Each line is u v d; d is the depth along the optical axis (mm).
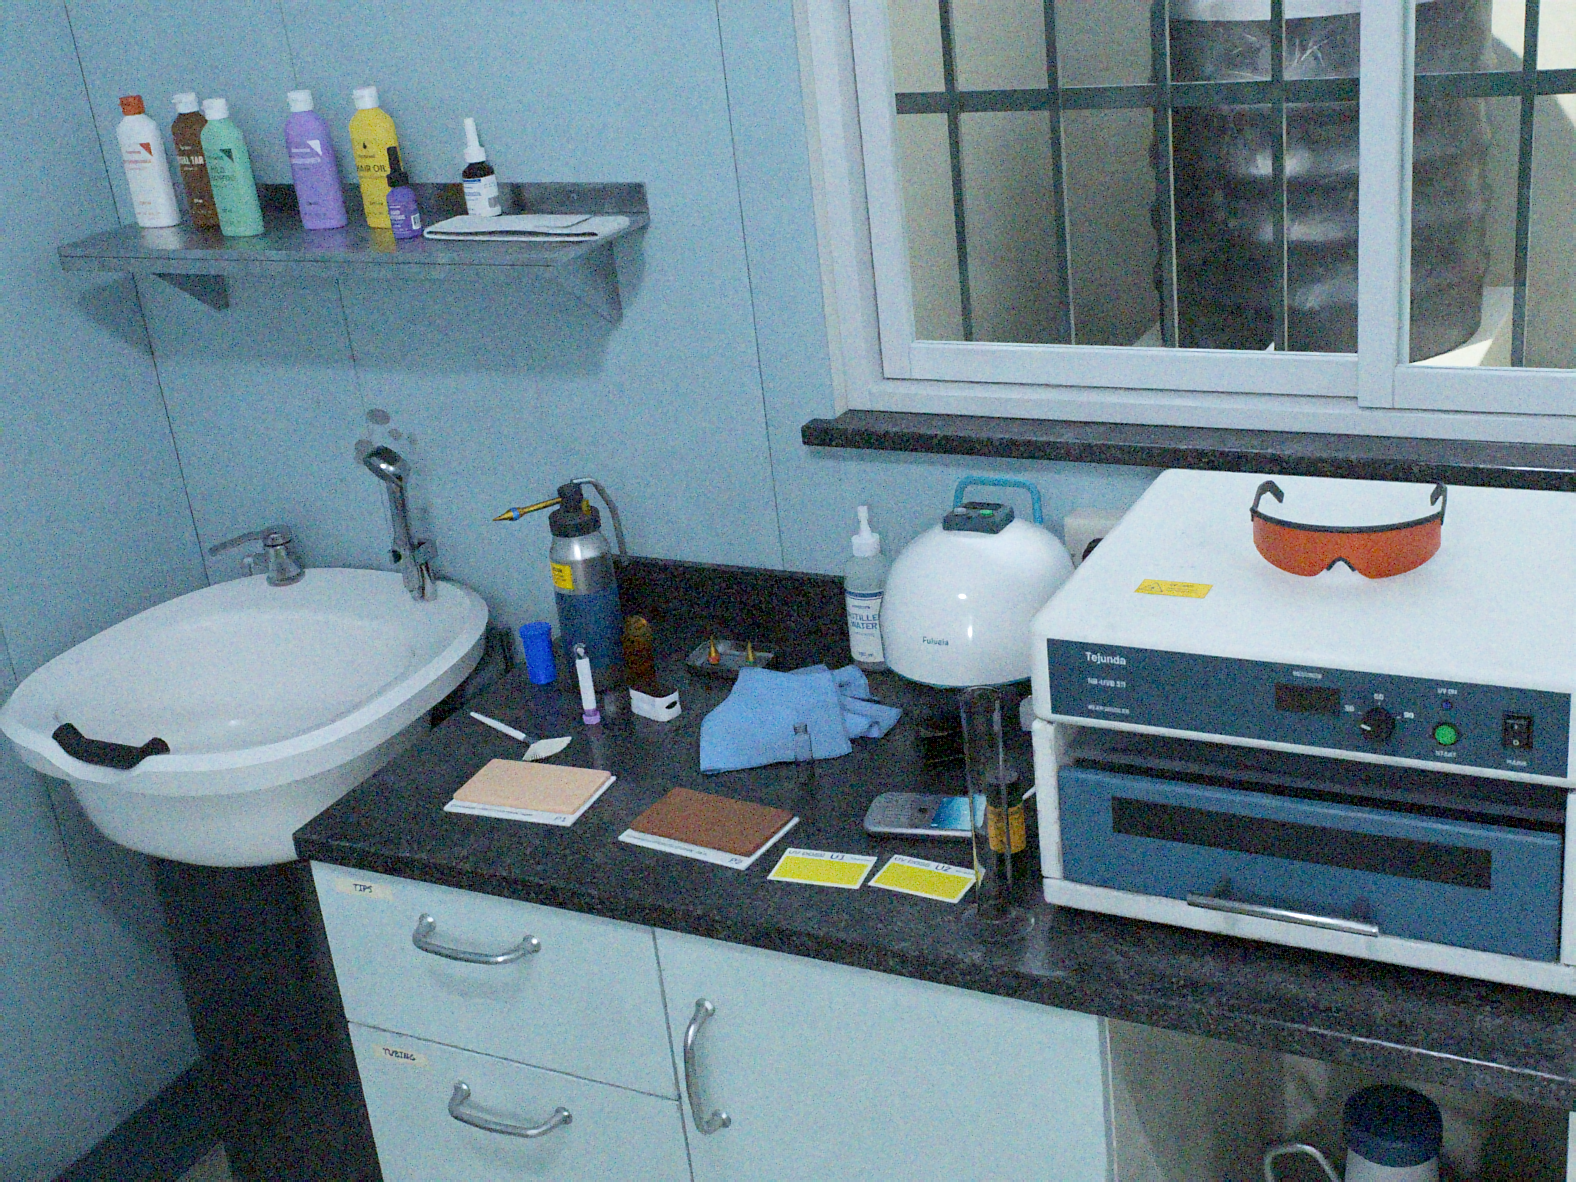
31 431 2515
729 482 2324
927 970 1669
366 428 2558
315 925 2331
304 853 1989
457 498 2532
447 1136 2080
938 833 1826
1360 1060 1505
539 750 2090
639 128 2191
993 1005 1665
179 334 2646
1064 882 1675
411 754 2125
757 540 2339
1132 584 1635
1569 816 1442
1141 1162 1765
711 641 2245
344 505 2631
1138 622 1564
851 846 1843
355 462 2590
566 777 2010
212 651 2551
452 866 1895
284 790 2191
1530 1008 1511
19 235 2474
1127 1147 1721
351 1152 2460
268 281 2535
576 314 2331
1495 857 1476
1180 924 1636
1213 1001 1560
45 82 2491
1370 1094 1892
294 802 2203
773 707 2099
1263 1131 2197
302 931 2334
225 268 2287
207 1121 2897
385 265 2175
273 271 2255
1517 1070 1447
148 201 2439
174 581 2755
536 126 2253
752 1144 1869
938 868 1789
